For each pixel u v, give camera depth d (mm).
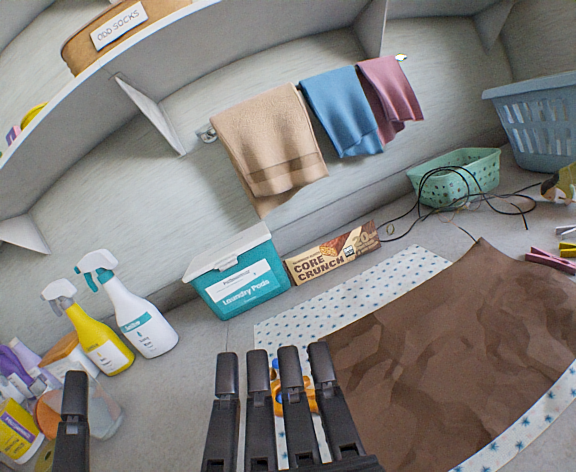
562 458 59
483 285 234
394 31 467
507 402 119
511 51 478
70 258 537
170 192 537
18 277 513
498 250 261
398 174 592
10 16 208
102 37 228
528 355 136
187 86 459
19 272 510
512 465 79
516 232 271
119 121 429
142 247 568
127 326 390
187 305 602
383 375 209
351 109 461
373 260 410
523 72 487
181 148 503
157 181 522
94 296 586
